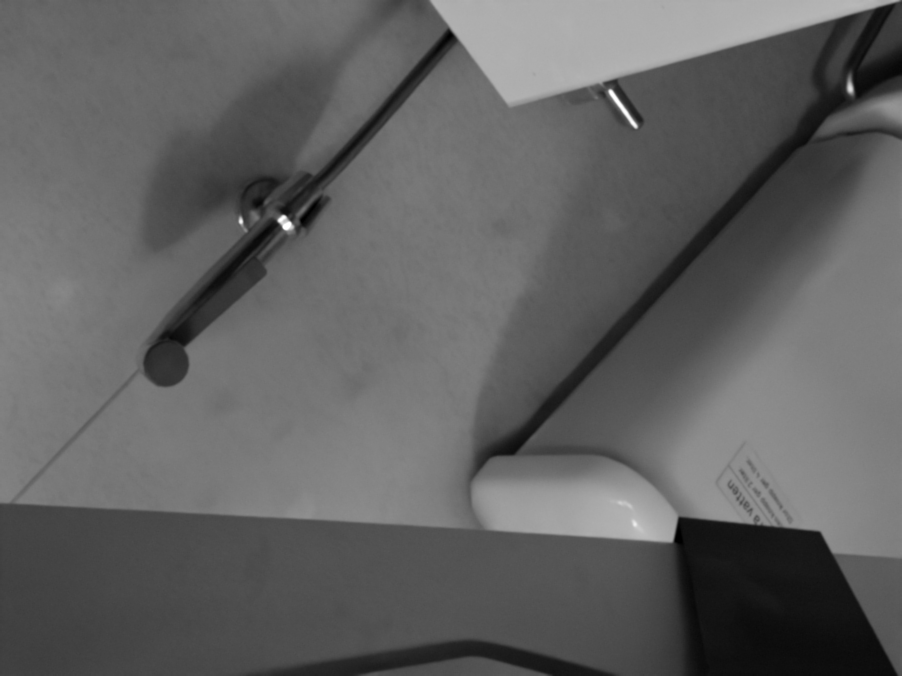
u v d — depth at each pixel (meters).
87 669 0.078
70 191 1.219
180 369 1.155
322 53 1.330
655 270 1.486
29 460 1.193
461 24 0.859
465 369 1.381
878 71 1.639
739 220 1.440
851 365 1.348
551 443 1.317
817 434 1.321
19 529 0.095
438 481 1.362
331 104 1.331
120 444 1.228
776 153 1.566
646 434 1.252
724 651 0.078
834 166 1.414
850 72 1.478
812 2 0.710
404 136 1.364
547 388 1.421
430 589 0.090
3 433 1.185
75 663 0.078
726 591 0.088
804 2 0.713
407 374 1.353
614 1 0.781
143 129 1.250
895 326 1.378
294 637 0.083
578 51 0.820
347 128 1.338
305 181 1.242
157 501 1.240
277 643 0.082
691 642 0.086
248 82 1.296
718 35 0.756
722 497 1.264
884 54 1.644
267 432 1.288
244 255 1.215
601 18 0.794
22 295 1.197
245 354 1.282
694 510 1.248
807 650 0.079
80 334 1.217
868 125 1.451
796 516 1.301
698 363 1.289
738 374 1.285
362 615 0.086
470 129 1.396
